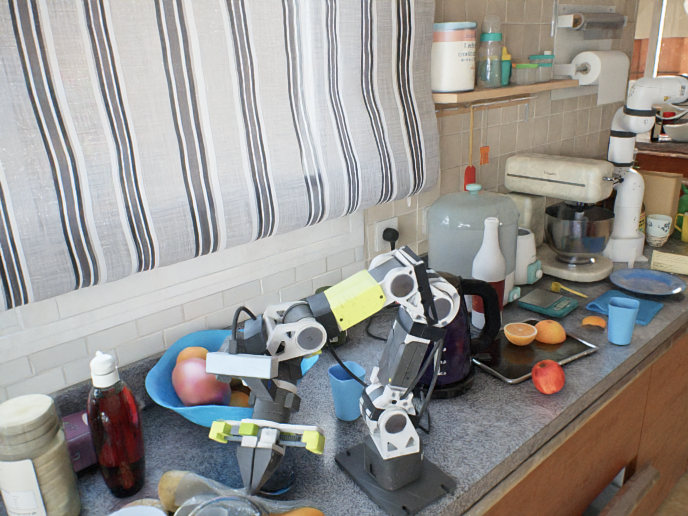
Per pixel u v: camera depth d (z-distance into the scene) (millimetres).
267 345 798
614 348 1354
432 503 915
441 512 901
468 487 946
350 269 1543
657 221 1962
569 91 2079
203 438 1094
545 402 1161
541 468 1174
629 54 2340
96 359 896
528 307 1561
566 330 1447
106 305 1116
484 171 1851
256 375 715
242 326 1320
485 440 1056
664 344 1488
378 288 822
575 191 1683
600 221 1668
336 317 819
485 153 1757
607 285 1704
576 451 1283
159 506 917
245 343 810
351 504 920
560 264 1780
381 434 903
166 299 1193
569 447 1249
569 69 1934
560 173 1704
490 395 1191
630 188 1824
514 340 1344
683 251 1950
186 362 1052
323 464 1012
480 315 1456
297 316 821
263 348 798
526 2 1794
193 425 1134
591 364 1290
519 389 1208
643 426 1576
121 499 950
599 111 2280
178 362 1140
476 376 1262
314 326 806
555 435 1157
